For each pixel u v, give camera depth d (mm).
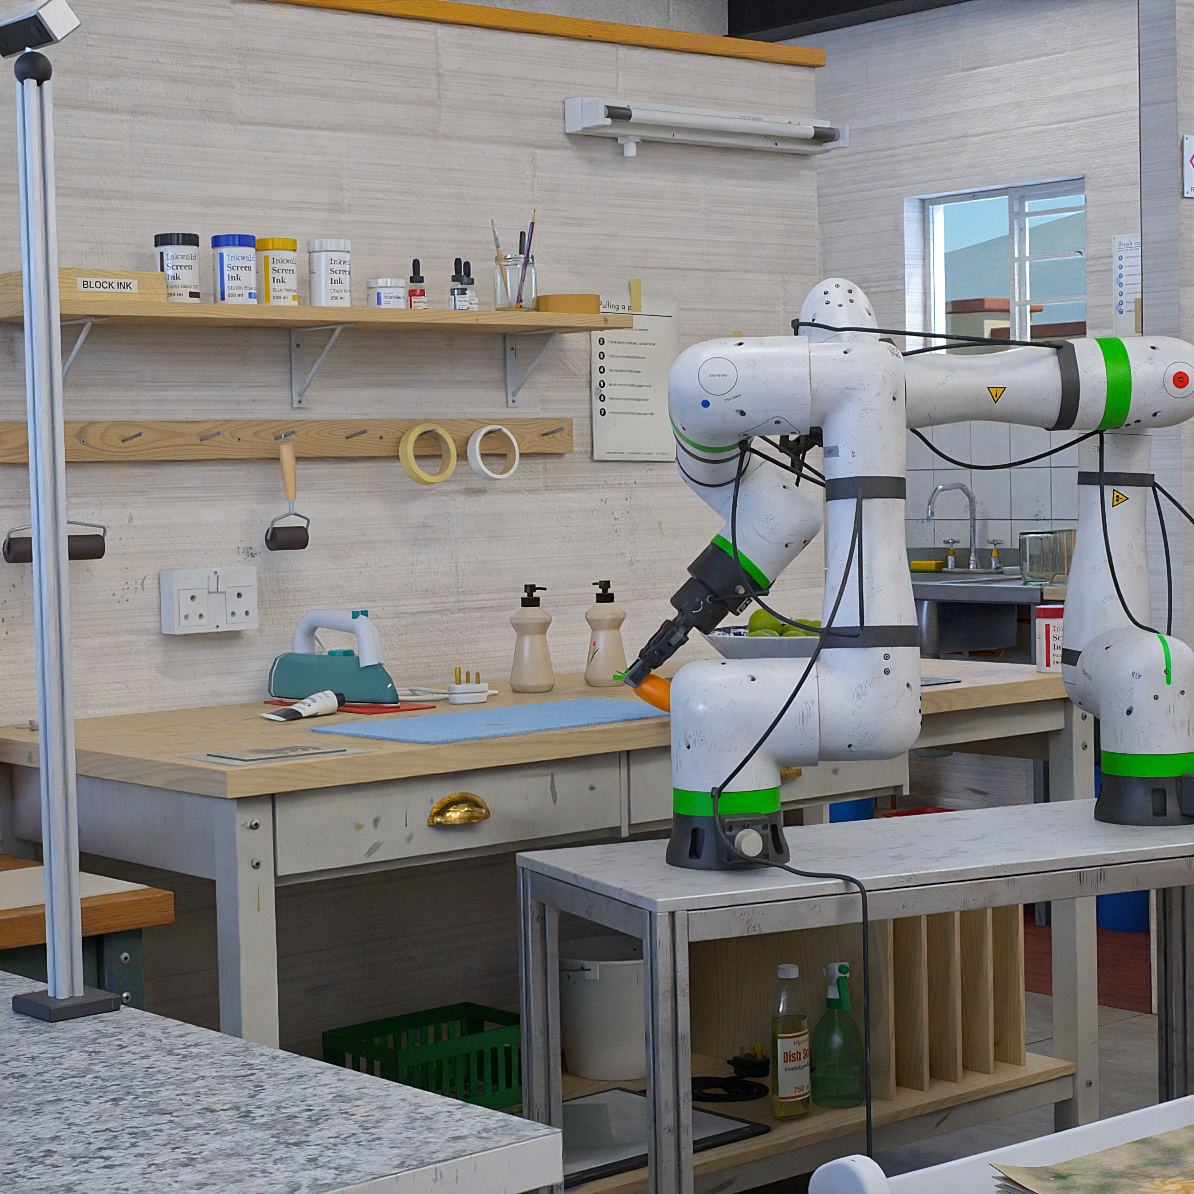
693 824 3055
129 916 3083
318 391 4035
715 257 4594
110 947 3101
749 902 2889
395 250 4128
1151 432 3517
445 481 4203
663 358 4510
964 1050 4147
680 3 7892
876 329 3227
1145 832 3255
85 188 3758
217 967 3940
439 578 4201
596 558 4424
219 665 3928
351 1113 1553
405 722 3540
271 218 3972
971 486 7460
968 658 7511
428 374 4179
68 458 3721
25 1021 1841
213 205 3903
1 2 3661
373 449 4078
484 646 4269
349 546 4083
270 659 3989
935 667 4310
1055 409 3291
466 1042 3912
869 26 7690
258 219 3956
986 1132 4565
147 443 3806
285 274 3847
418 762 3239
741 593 3463
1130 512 3501
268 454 3947
